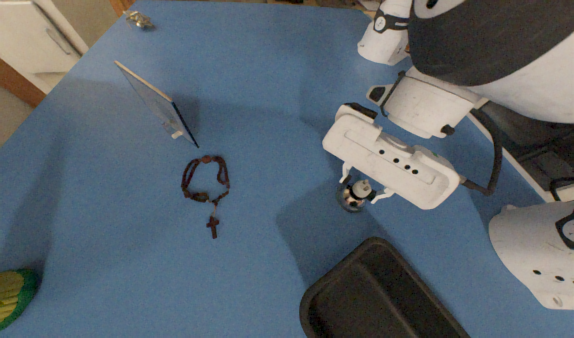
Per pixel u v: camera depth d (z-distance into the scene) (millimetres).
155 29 640
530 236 262
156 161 341
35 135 350
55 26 1118
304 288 250
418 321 219
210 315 225
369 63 622
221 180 325
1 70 442
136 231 271
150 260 252
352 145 275
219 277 249
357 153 275
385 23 540
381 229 305
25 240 249
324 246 284
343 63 604
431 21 93
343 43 692
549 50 75
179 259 257
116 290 229
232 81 496
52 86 1452
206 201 307
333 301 244
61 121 375
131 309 220
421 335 222
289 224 298
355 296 249
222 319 224
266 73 531
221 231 283
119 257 250
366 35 621
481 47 82
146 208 292
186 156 353
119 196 298
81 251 249
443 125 191
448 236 307
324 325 226
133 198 299
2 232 252
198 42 606
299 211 312
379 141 245
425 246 295
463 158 413
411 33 113
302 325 175
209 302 233
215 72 514
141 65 509
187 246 267
